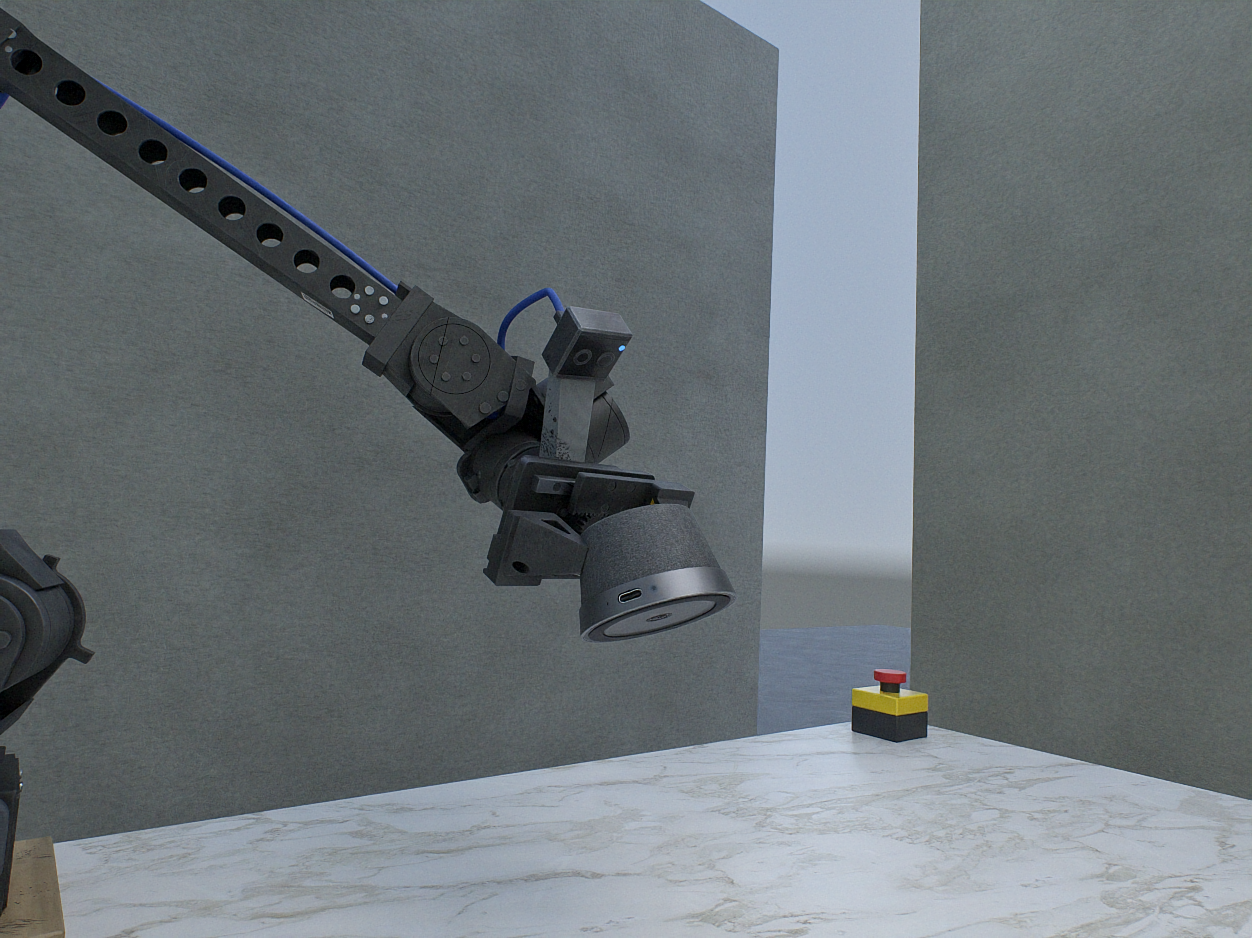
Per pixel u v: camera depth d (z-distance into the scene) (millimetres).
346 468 2440
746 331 3555
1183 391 2254
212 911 476
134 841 573
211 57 2259
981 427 2710
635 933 475
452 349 543
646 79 3259
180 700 2140
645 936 472
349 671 2418
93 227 2068
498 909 496
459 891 519
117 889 498
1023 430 2597
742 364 3529
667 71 3333
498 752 2712
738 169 3571
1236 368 2162
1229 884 593
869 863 600
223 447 2233
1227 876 609
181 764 2135
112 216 2095
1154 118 2382
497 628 2731
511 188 2844
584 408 533
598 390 583
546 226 2928
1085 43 2562
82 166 2059
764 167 3678
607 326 506
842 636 10385
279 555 2310
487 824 641
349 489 2443
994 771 878
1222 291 2204
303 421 2368
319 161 2432
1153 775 2220
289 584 2324
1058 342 2537
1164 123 2359
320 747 2356
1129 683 2288
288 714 2306
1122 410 2372
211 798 2175
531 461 486
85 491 2032
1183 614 2202
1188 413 2239
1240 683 2088
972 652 2658
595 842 614
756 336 3593
